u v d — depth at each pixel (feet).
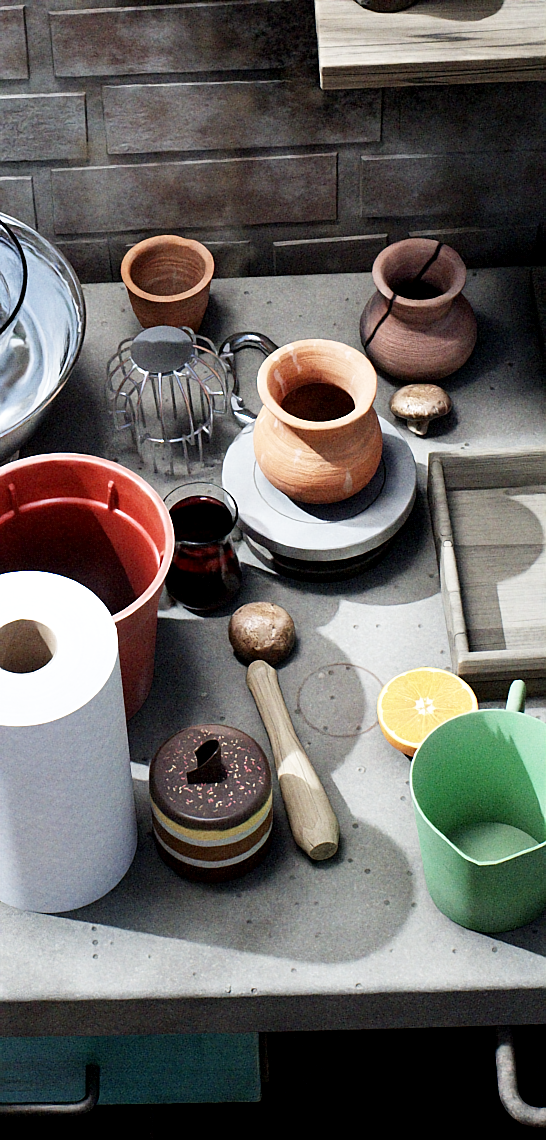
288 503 7.042
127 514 6.794
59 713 5.968
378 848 6.528
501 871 6.067
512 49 6.496
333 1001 6.308
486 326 7.662
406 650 6.922
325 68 6.518
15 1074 6.659
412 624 6.977
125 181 7.749
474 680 6.743
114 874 6.485
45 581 6.218
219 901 6.465
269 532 6.982
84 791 6.184
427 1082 8.494
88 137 7.646
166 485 7.364
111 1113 8.651
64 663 6.058
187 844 6.410
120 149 7.663
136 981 6.336
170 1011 6.357
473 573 7.035
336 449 6.866
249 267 7.973
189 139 7.630
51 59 7.455
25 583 6.219
